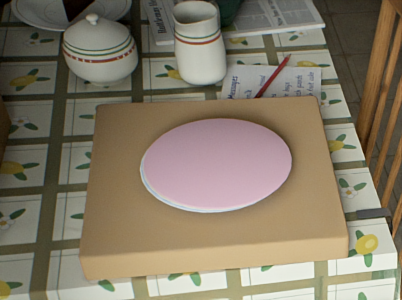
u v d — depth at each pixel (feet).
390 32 4.141
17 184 3.087
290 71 3.787
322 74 3.800
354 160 3.310
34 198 3.032
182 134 3.106
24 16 3.913
